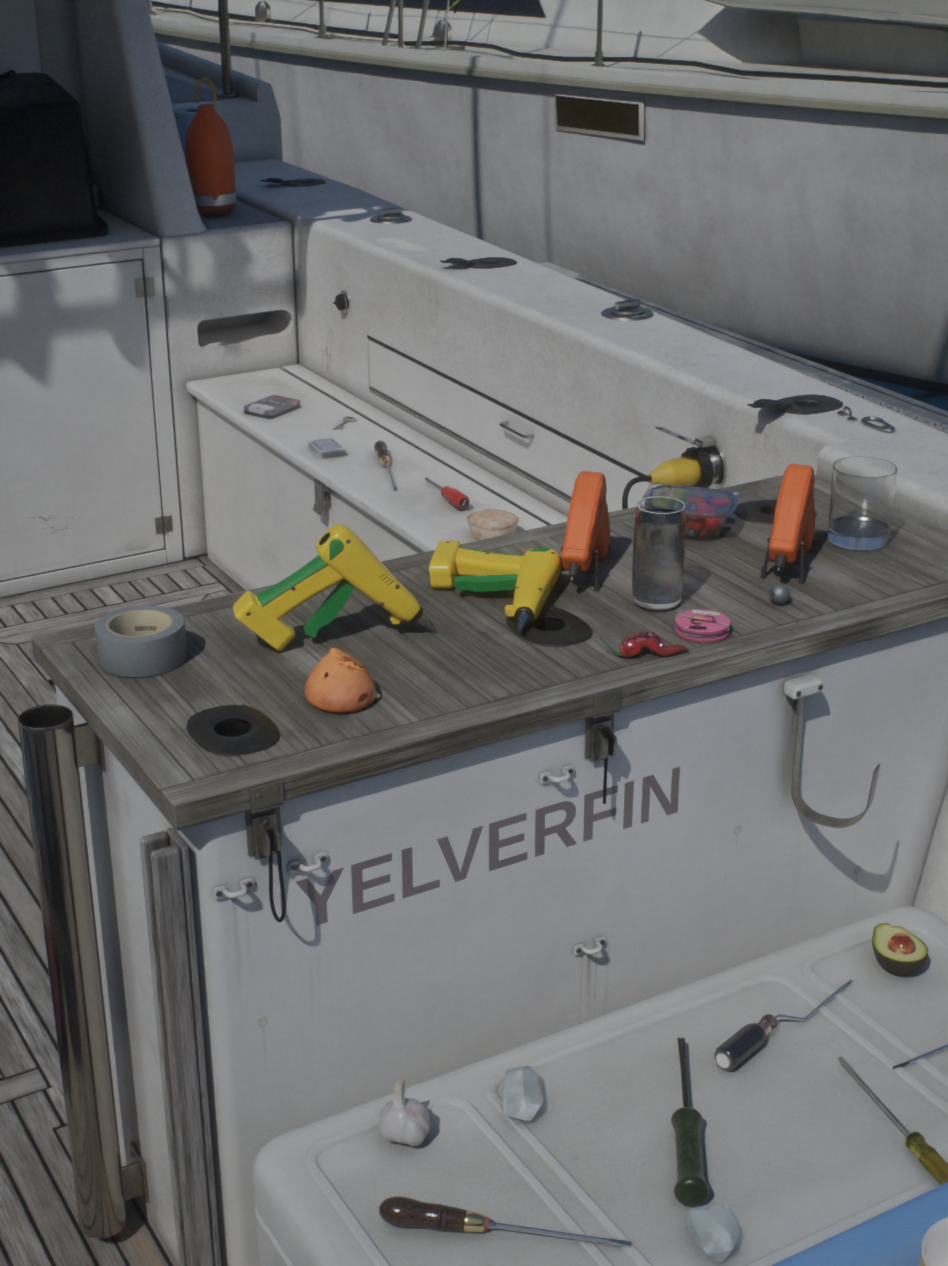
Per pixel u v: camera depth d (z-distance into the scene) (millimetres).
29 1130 2616
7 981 2951
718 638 2220
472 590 2332
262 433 4068
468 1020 2206
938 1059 2103
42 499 4366
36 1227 2436
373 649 2203
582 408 3450
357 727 2013
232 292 4420
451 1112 2017
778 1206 1880
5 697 3906
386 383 4171
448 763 2040
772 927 2436
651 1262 1808
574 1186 1904
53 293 4192
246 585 4427
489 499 3661
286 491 4070
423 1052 2187
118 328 4305
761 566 2445
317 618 2193
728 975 2257
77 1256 2386
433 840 2070
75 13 4460
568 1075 2077
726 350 3290
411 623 2272
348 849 2011
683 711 2199
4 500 4317
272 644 2178
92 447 4383
